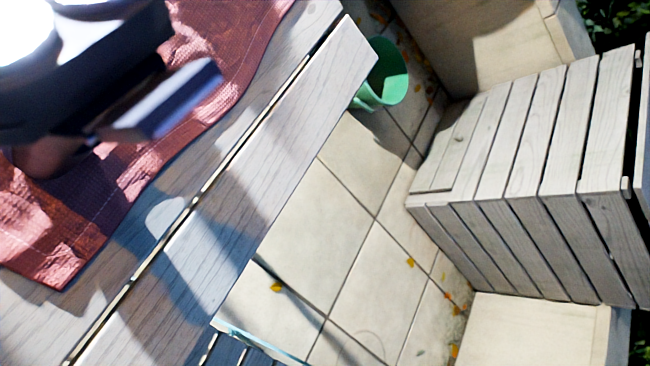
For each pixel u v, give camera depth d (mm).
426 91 1746
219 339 547
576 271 1348
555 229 1232
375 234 1441
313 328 1218
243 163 312
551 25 1386
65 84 93
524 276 1534
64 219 229
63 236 228
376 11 1580
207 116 295
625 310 1531
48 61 89
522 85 1553
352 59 408
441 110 1818
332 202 1321
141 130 88
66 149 123
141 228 258
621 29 1764
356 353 1322
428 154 1655
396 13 1668
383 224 1478
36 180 223
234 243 300
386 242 1476
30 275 216
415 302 1552
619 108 1164
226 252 295
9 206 214
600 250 1206
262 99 330
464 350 1696
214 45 302
